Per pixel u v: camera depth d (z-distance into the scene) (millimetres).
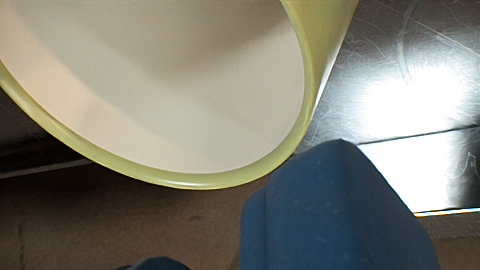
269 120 186
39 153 487
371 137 322
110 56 212
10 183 613
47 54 196
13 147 508
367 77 296
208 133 198
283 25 229
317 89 147
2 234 543
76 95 199
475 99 283
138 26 224
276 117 184
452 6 254
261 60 218
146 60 218
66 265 456
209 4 243
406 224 55
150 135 200
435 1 256
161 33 227
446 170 283
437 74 281
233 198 415
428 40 270
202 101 210
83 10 210
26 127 481
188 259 393
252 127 190
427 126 304
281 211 51
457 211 263
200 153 193
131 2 226
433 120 300
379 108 306
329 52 151
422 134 308
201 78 218
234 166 180
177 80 217
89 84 203
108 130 198
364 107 309
